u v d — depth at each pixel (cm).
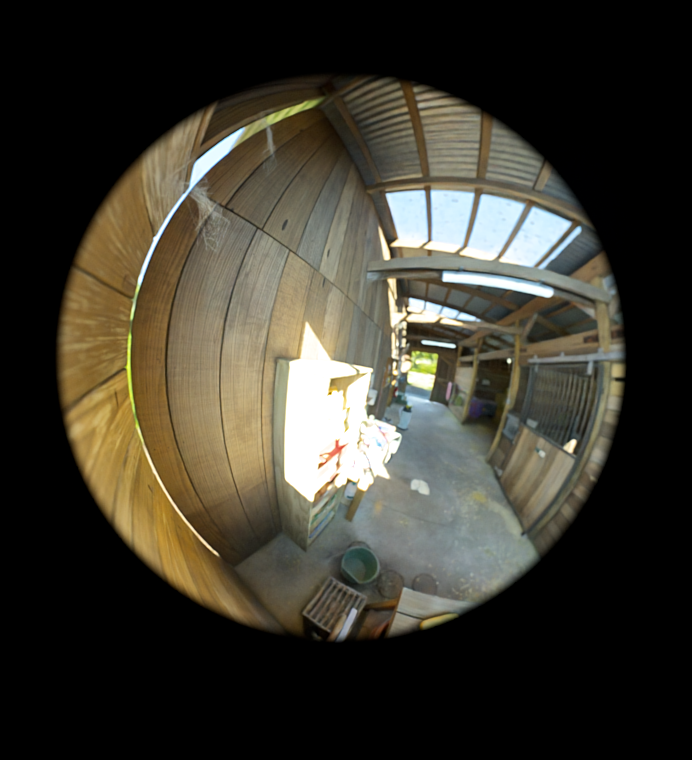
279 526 65.8
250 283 44.5
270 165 26.2
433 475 159.7
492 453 152.1
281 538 60.5
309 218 58.5
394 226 166.8
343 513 102.7
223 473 38.1
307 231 60.6
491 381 450.1
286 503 60.4
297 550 52.3
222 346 40.2
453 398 461.6
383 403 360.0
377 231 154.9
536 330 152.3
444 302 333.0
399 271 134.0
